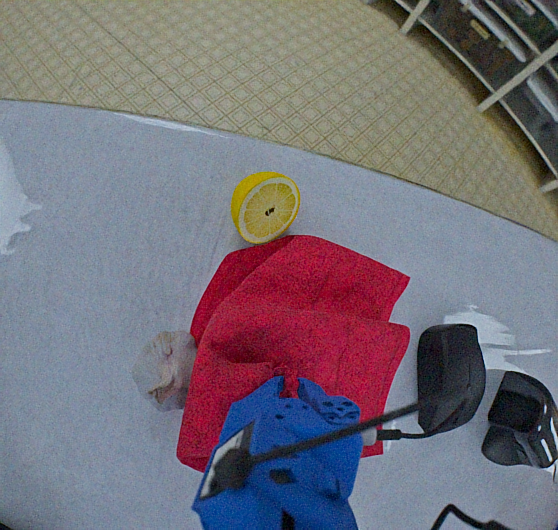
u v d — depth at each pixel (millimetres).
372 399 233
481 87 1463
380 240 302
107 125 274
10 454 201
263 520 73
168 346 211
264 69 1190
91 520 203
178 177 277
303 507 85
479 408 290
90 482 212
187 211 273
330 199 300
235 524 72
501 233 339
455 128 1335
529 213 1344
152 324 250
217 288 259
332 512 92
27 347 224
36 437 210
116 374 236
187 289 261
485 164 1332
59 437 215
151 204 268
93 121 272
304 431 125
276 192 243
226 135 293
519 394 266
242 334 208
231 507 77
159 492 222
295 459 107
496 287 322
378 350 228
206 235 272
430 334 278
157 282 257
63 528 195
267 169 294
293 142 1144
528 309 328
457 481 270
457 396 86
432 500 261
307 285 262
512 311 321
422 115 1304
